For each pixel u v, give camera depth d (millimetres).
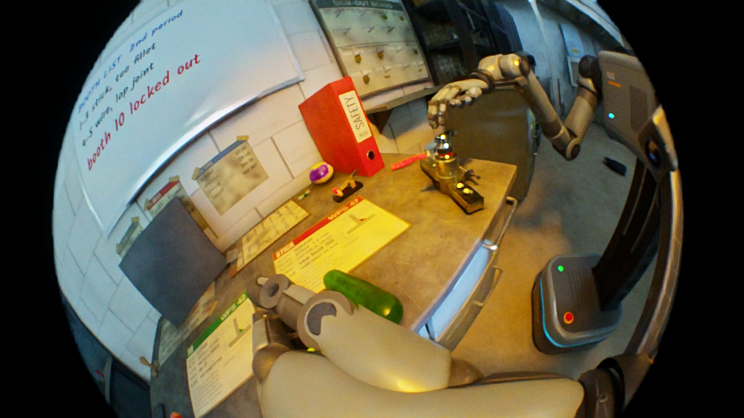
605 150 1072
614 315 232
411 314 233
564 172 1225
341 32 612
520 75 241
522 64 218
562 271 532
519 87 273
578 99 240
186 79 340
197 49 306
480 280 475
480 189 372
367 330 50
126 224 319
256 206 697
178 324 355
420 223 363
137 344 321
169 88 305
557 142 339
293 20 487
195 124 437
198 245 444
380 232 382
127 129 229
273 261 440
